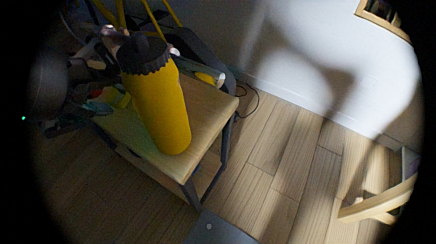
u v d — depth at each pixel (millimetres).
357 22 605
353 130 940
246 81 1108
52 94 133
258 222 659
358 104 833
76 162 756
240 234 621
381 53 626
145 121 248
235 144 858
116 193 692
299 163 813
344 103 873
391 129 812
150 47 194
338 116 932
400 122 758
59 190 670
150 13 637
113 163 768
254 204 699
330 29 679
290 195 724
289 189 739
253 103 1024
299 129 928
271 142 874
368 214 526
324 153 848
